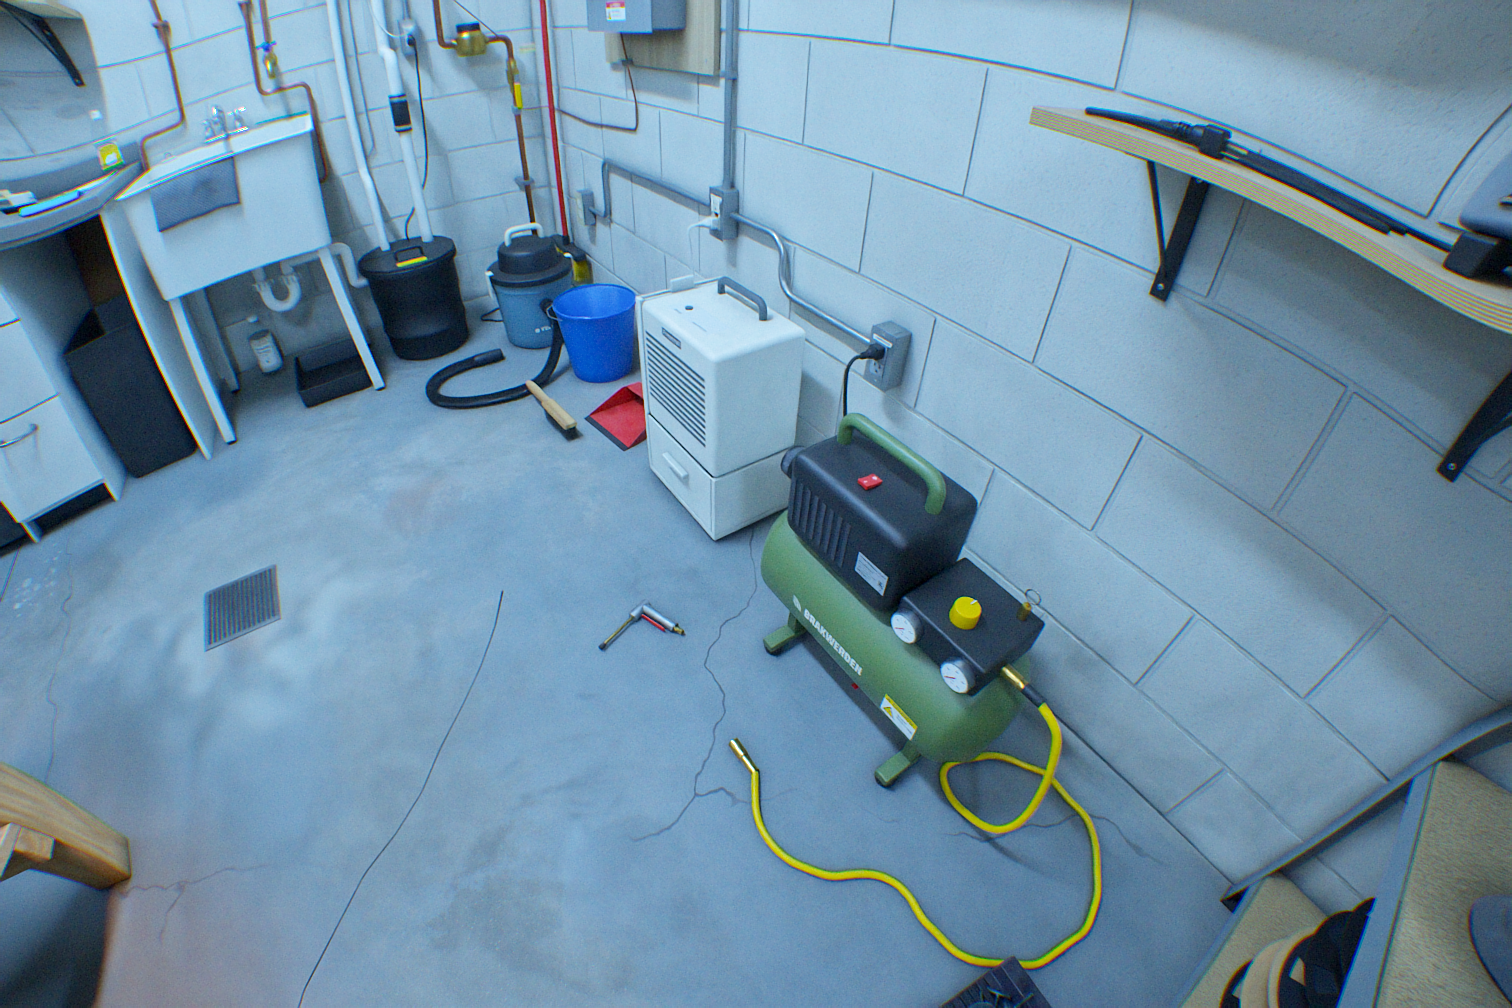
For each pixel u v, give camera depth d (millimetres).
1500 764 451
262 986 693
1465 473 434
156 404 1515
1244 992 567
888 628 917
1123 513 866
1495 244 275
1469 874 390
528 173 2235
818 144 1104
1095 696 1028
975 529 1149
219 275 1423
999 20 715
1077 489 924
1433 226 394
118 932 681
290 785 966
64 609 1180
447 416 1836
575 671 1191
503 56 1981
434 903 852
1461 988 332
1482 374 395
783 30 1047
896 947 834
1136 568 881
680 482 1496
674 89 1416
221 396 1936
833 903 886
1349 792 632
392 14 1673
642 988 786
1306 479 616
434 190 2137
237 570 1339
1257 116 509
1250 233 576
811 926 860
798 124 1125
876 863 932
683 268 1722
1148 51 578
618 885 898
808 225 1220
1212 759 846
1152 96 602
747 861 934
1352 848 630
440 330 2053
